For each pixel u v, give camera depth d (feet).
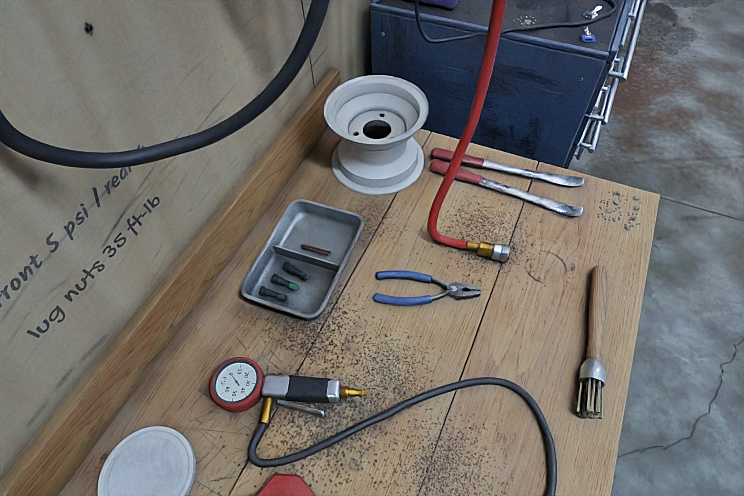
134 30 1.730
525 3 3.209
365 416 2.208
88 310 1.960
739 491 4.321
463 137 2.312
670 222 6.019
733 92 7.357
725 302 5.375
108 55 1.668
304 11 2.696
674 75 7.631
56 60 1.508
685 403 4.770
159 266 2.273
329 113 2.797
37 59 1.454
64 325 1.873
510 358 2.342
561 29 3.027
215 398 2.188
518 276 2.600
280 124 2.854
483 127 3.593
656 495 4.324
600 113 3.860
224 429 2.196
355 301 2.546
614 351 2.345
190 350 2.420
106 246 1.937
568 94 3.118
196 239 2.439
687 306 5.363
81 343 1.984
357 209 2.897
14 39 1.377
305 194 2.980
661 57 7.901
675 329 5.214
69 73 1.560
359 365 2.346
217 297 2.587
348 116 2.943
